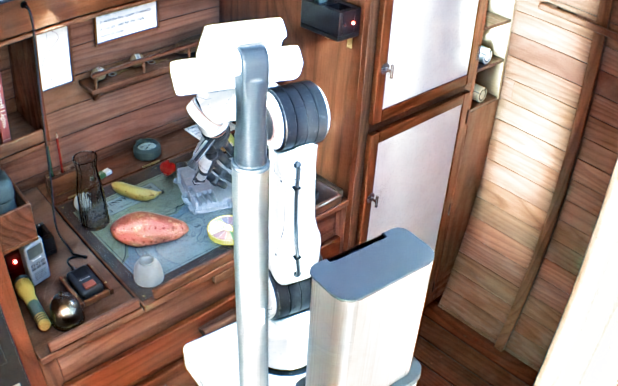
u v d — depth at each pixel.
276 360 1.280
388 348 1.061
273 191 1.121
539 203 2.345
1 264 1.149
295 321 1.246
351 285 0.953
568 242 2.293
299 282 1.209
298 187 1.079
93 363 1.446
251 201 0.894
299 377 1.289
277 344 1.253
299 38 1.810
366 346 1.012
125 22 1.807
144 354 1.533
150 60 1.910
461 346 2.573
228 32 0.792
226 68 0.838
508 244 2.488
